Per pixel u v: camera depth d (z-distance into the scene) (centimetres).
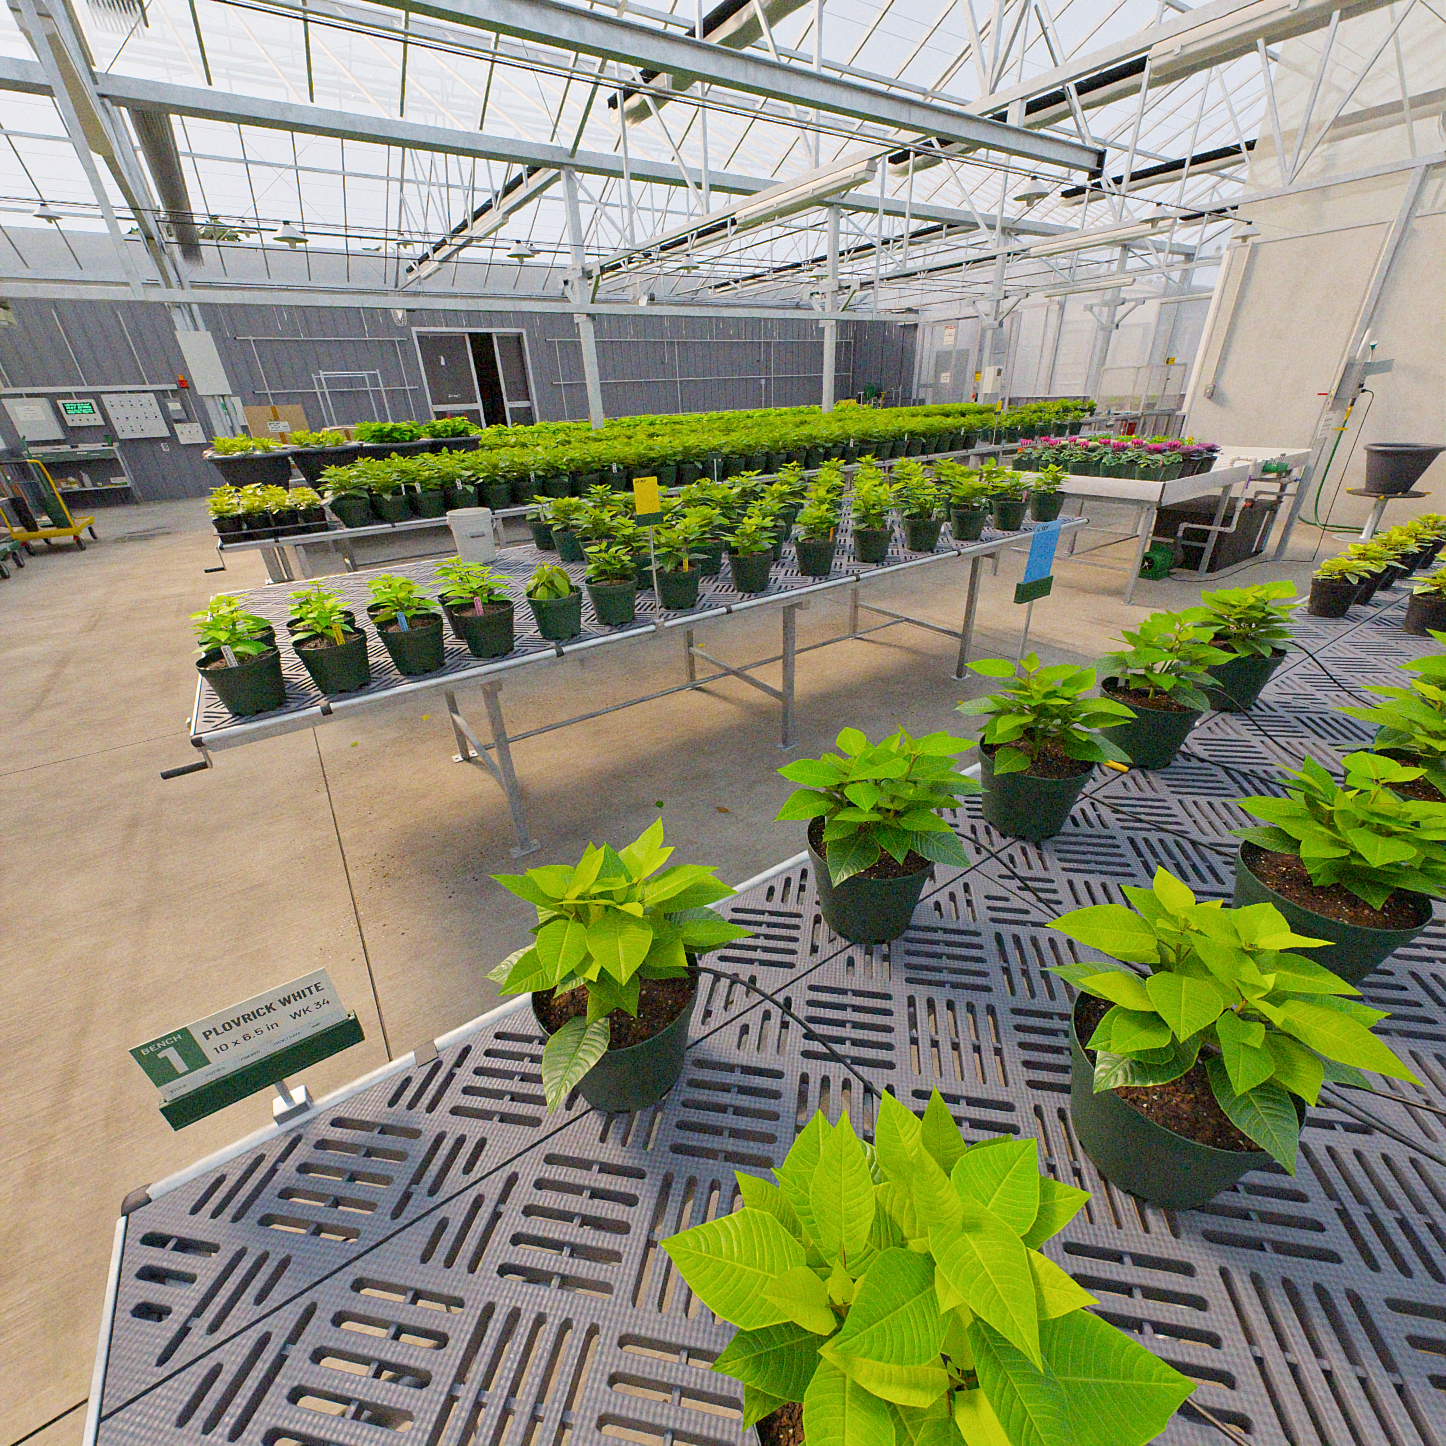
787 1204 38.2
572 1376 47.2
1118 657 115.0
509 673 177.7
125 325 1060.6
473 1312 50.7
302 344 1193.0
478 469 426.5
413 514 414.2
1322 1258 53.0
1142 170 787.1
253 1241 55.6
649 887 59.1
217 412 519.4
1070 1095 64.1
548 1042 56.5
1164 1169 51.4
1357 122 651.6
